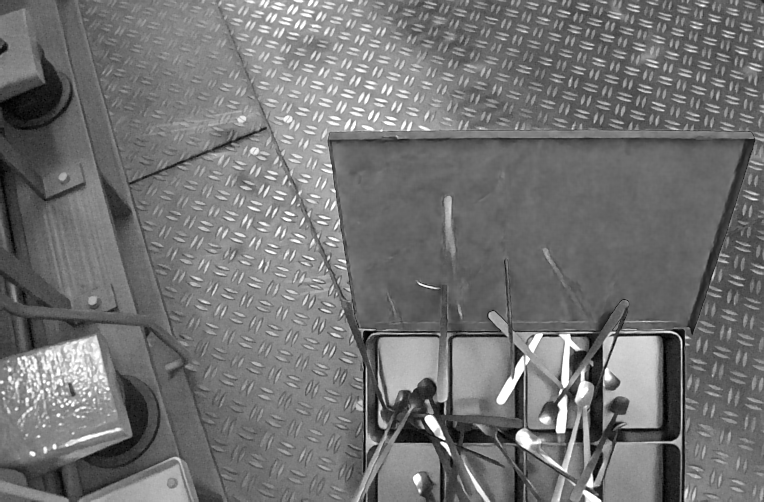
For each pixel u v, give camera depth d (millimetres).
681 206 690
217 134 1147
